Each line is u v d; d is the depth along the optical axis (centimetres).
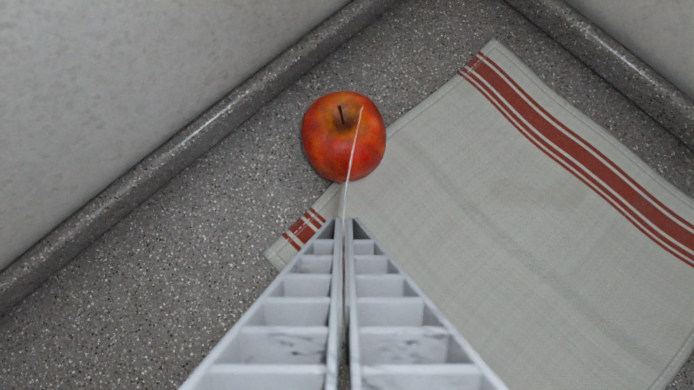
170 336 32.2
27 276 31.3
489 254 33.2
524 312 31.8
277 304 10.5
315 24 36.5
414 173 35.5
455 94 37.6
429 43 39.5
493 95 37.5
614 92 37.3
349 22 37.2
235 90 34.8
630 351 30.7
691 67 32.1
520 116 36.8
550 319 31.6
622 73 35.5
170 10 24.8
